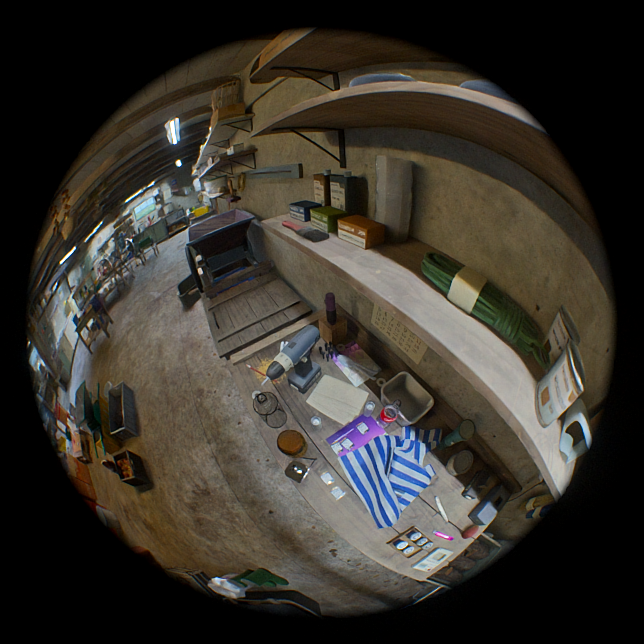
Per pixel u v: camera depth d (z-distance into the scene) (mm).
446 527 260
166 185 4323
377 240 398
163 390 1539
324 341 886
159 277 3216
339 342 878
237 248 1421
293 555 577
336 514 406
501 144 73
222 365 1765
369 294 316
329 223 447
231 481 1035
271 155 779
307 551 620
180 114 616
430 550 185
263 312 1149
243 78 349
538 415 112
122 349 1906
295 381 694
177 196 4955
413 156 310
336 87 250
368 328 825
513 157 83
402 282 315
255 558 490
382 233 396
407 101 96
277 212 1040
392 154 350
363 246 394
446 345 224
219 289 1307
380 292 298
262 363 820
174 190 4705
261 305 1193
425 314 263
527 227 173
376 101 125
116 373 1605
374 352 820
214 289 1282
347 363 780
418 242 428
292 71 155
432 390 615
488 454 395
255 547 599
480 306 231
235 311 1171
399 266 349
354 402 678
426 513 347
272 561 493
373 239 389
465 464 416
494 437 391
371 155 400
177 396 1510
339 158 484
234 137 1022
